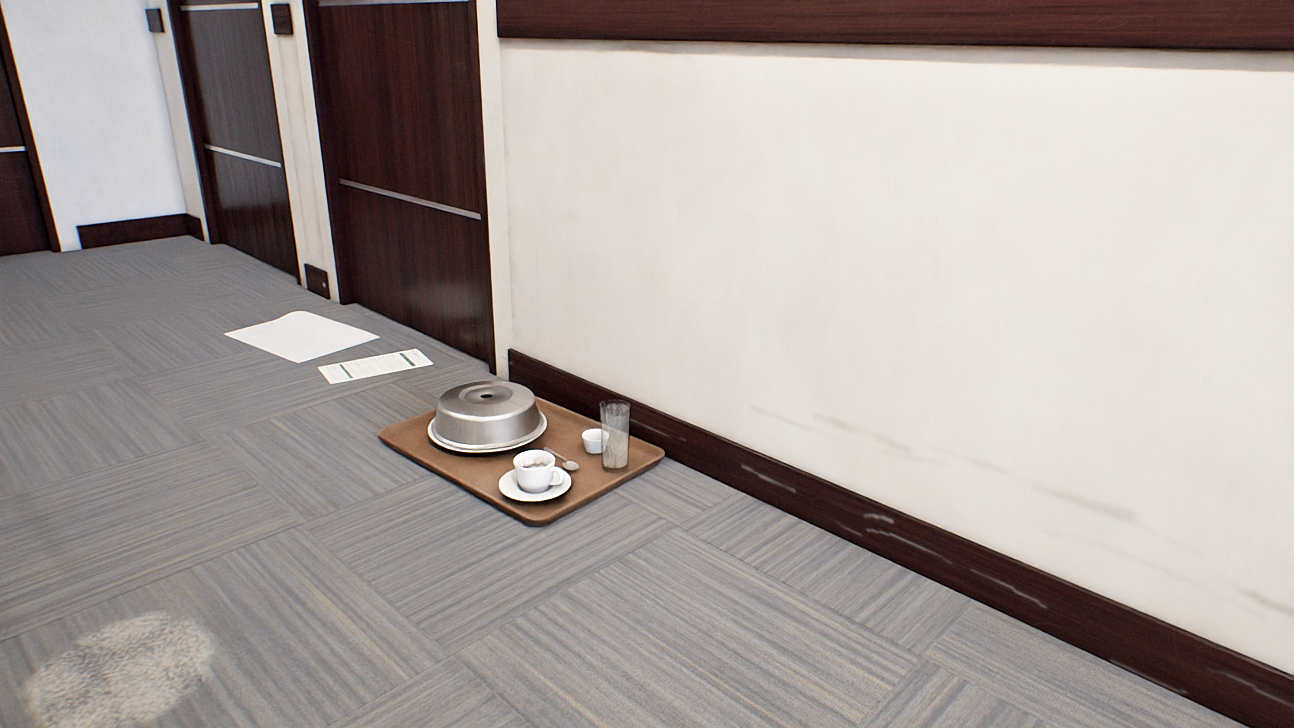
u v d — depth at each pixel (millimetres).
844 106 1319
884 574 1428
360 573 1405
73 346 2394
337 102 2545
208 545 1474
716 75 1479
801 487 1566
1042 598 1279
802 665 1215
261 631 1264
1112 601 1209
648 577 1408
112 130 3435
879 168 1303
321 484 1682
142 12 3401
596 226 1806
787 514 1605
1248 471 1052
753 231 1509
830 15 1282
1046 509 1252
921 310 1314
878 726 1109
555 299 1974
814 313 1460
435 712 1118
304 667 1194
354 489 1665
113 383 2147
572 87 1749
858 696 1159
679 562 1451
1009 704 1150
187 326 2575
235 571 1404
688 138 1561
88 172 3414
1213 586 1115
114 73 3388
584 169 1787
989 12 1118
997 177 1179
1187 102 1000
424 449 1822
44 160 3297
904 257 1312
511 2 1796
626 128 1668
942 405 1330
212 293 2907
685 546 1497
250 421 1950
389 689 1156
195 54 3254
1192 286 1044
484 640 1254
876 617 1320
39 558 1429
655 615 1315
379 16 2258
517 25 1802
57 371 2216
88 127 3373
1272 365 1006
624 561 1451
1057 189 1127
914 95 1234
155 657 1207
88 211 3450
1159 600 1169
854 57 1286
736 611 1328
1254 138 963
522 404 1834
